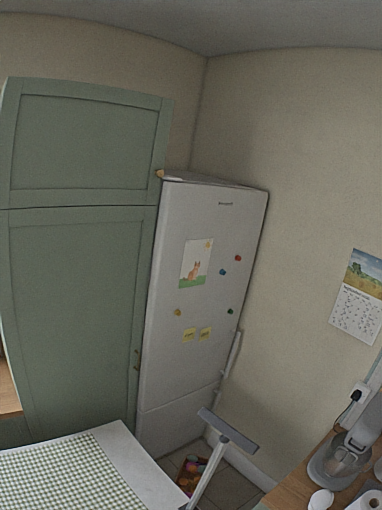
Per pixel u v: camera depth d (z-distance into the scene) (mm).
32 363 973
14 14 828
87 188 902
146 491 837
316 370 1292
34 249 856
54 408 1106
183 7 942
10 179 729
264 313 1529
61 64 1133
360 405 1078
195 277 1285
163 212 1076
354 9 606
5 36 868
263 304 1530
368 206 1048
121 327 1200
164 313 1246
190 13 999
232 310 1529
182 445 1867
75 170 855
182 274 1229
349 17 677
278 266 1439
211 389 1764
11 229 783
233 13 938
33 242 846
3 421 955
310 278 1303
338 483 789
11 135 673
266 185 1444
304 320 1341
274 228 1437
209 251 1282
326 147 1159
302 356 1355
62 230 899
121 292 1139
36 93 668
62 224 892
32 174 769
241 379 1687
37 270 886
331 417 1212
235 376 1725
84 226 946
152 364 1317
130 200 1014
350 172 1090
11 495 628
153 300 1187
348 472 742
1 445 979
